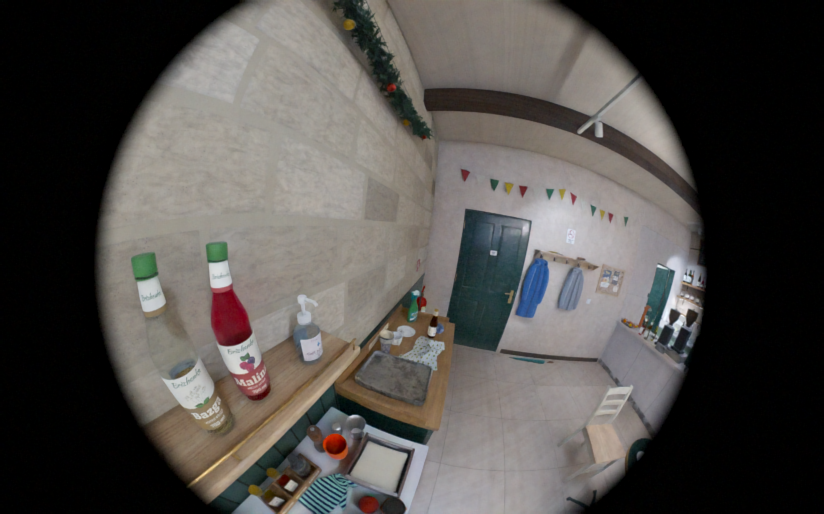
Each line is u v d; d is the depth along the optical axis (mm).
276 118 253
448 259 2407
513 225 2017
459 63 727
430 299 2605
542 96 747
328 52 263
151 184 74
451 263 2403
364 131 578
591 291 1688
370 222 800
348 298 731
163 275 121
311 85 288
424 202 1785
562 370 1755
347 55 326
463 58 668
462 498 531
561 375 1663
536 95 770
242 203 255
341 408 721
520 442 918
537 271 1916
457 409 1431
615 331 1488
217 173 185
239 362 182
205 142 140
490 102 960
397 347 1054
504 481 591
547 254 1888
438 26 431
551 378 1659
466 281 2378
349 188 593
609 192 1316
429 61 762
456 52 626
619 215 1284
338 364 374
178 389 74
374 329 1054
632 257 1274
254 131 222
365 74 447
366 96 507
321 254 528
